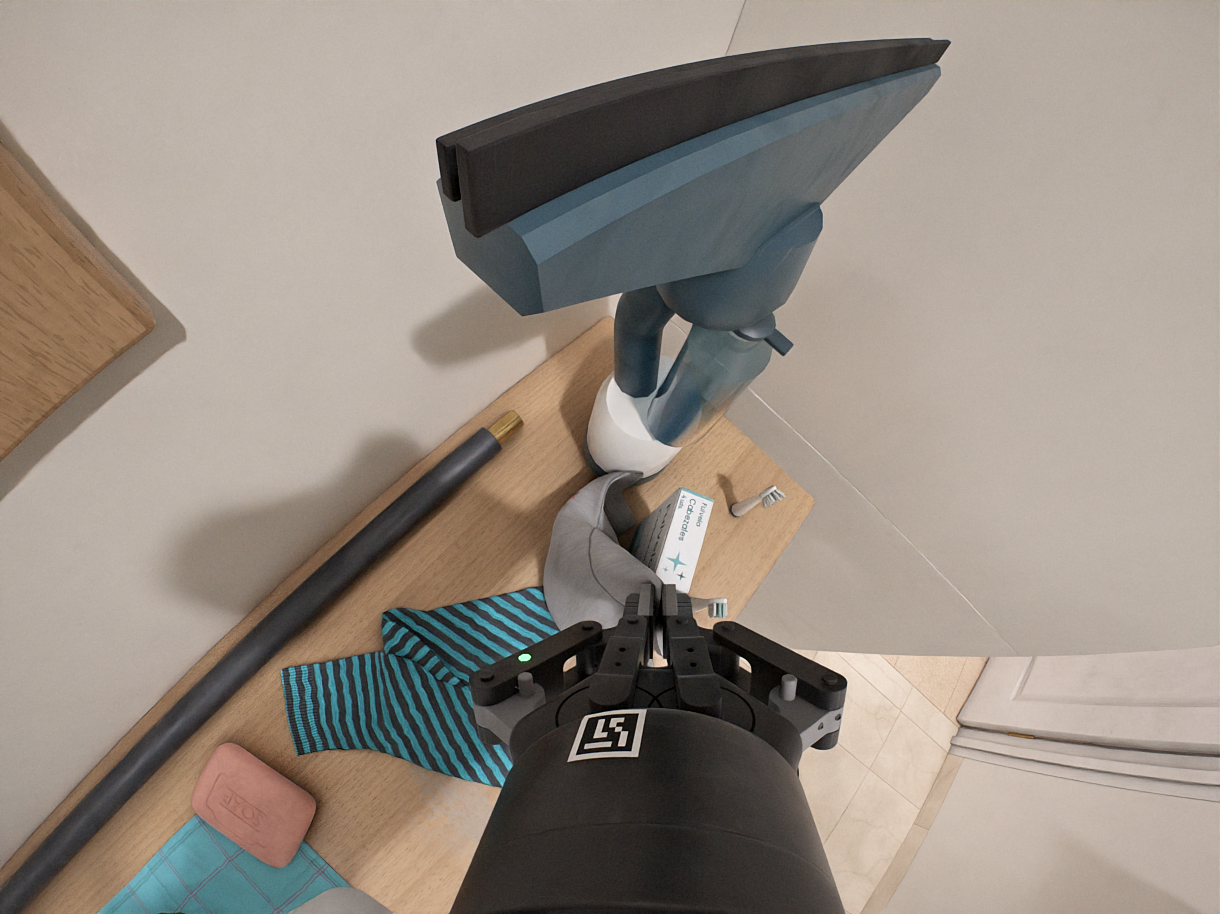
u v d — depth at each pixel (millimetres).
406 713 273
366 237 169
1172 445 198
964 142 199
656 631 203
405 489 349
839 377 386
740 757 73
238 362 155
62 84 50
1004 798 871
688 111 63
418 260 206
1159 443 205
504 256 59
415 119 144
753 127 78
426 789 264
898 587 522
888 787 1084
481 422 387
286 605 270
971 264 242
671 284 176
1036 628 382
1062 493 283
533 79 171
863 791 1068
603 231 62
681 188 70
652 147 64
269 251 135
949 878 805
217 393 155
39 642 120
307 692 268
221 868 195
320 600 281
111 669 175
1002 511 339
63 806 167
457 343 290
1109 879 497
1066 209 181
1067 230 187
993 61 160
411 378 275
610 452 327
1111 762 682
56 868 135
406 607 314
